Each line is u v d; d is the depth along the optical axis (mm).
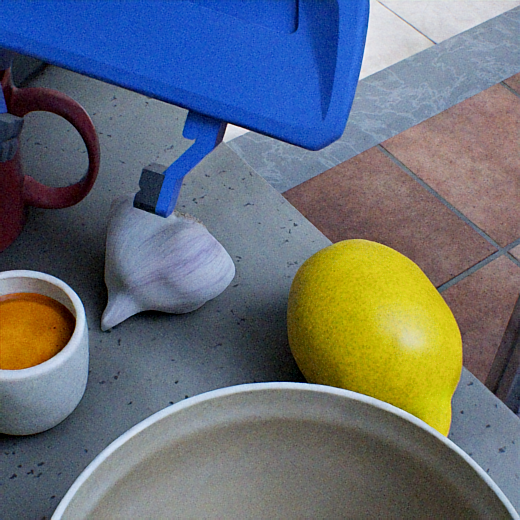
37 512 455
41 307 474
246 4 402
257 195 593
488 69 1922
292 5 400
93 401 495
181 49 406
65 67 416
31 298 476
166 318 530
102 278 545
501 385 1102
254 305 540
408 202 1687
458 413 505
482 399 511
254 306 540
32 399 444
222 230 573
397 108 1831
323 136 407
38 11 410
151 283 500
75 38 411
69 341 445
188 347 519
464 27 2011
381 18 2012
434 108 1842
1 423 456
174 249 492
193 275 495
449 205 1692
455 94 1870
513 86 1903
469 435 497
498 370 1102
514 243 1646
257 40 402
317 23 396
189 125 421
